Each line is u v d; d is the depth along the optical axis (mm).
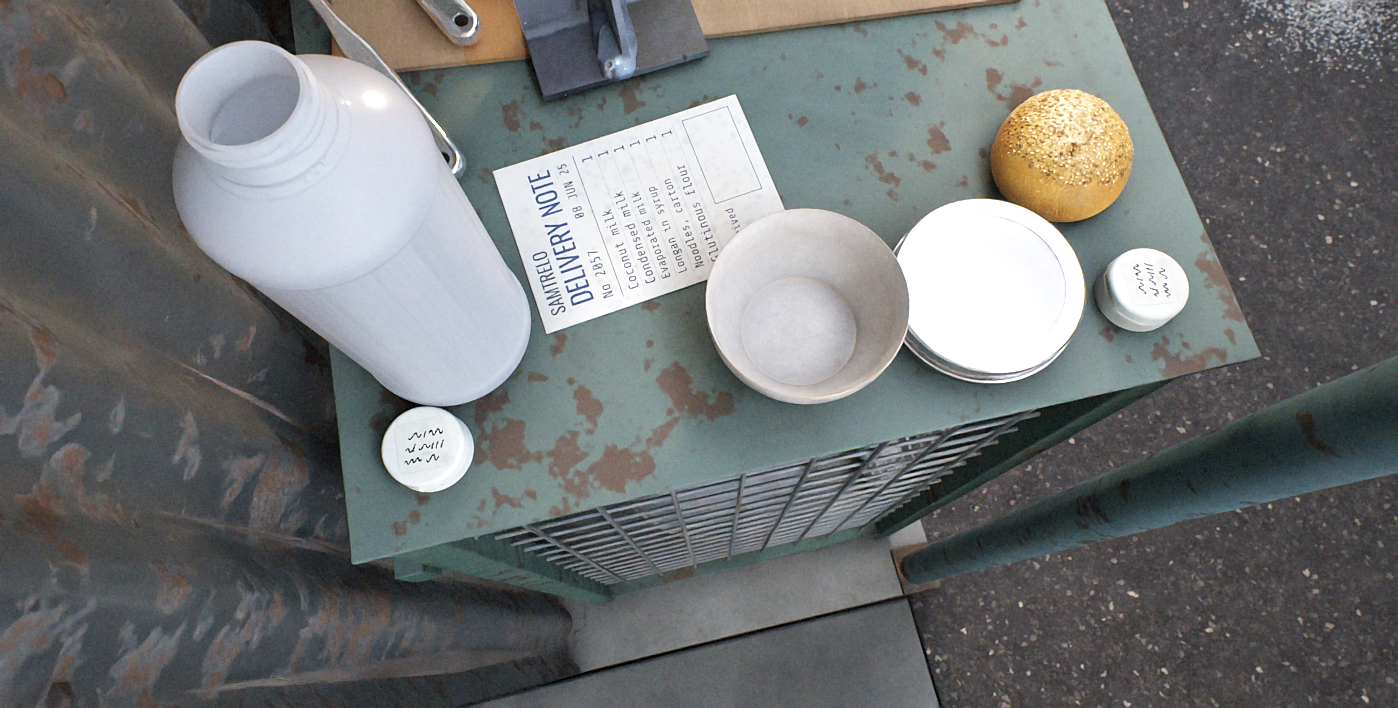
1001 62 526
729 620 1338
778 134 514
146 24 457
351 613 532
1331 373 1446
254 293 530
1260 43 1635
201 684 392
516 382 470
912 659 1321
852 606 1342
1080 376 467
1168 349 471
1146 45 1638
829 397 416
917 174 504
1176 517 578
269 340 502
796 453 456
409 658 658
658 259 489
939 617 1338
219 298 452
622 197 501
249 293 516
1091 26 532
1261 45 1634
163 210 449
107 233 370
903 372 469
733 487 972
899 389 466
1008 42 530
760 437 459
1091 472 1402
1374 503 1382
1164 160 505
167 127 438
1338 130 1579
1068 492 723
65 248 353
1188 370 467
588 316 480
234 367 480
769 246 464
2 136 319
